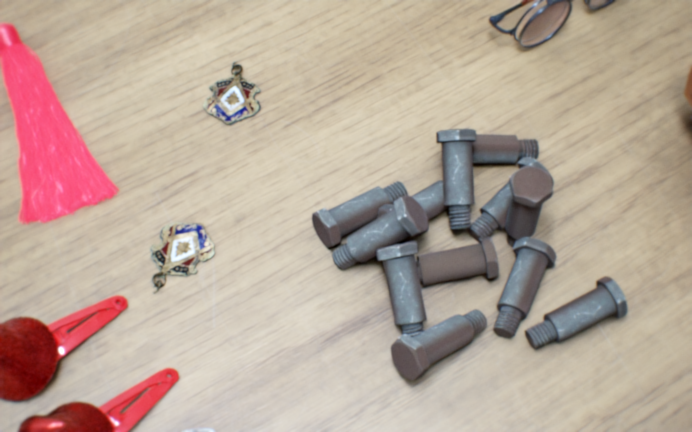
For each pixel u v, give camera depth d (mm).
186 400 413
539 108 485
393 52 503
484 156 458
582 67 497
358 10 517
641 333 425
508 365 419
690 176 464
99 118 485
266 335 427
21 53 495
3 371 396
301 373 418
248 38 509
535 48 503
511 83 492
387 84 493
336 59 501
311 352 423
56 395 414
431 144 475
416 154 472
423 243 448
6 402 412
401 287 414
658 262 442
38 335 410
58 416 379
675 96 488
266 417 409
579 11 516
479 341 424
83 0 524
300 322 430
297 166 470
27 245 450
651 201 458
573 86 491
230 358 422
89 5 522
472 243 448
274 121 483
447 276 430
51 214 453
